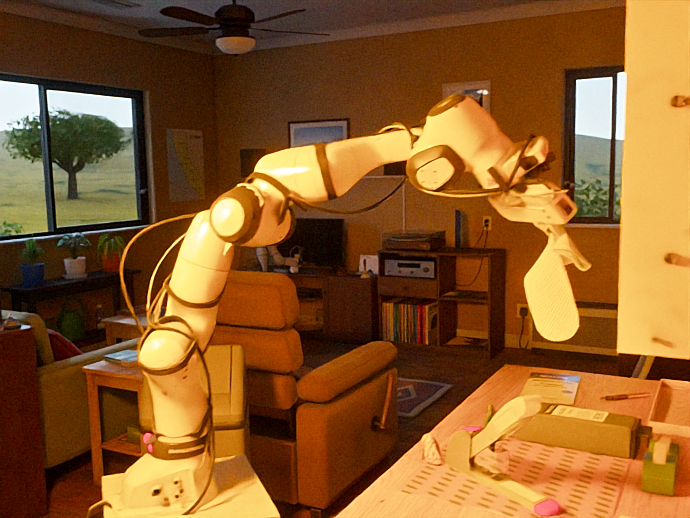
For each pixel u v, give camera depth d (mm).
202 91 6780
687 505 1180
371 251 6318
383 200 1412
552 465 1349
